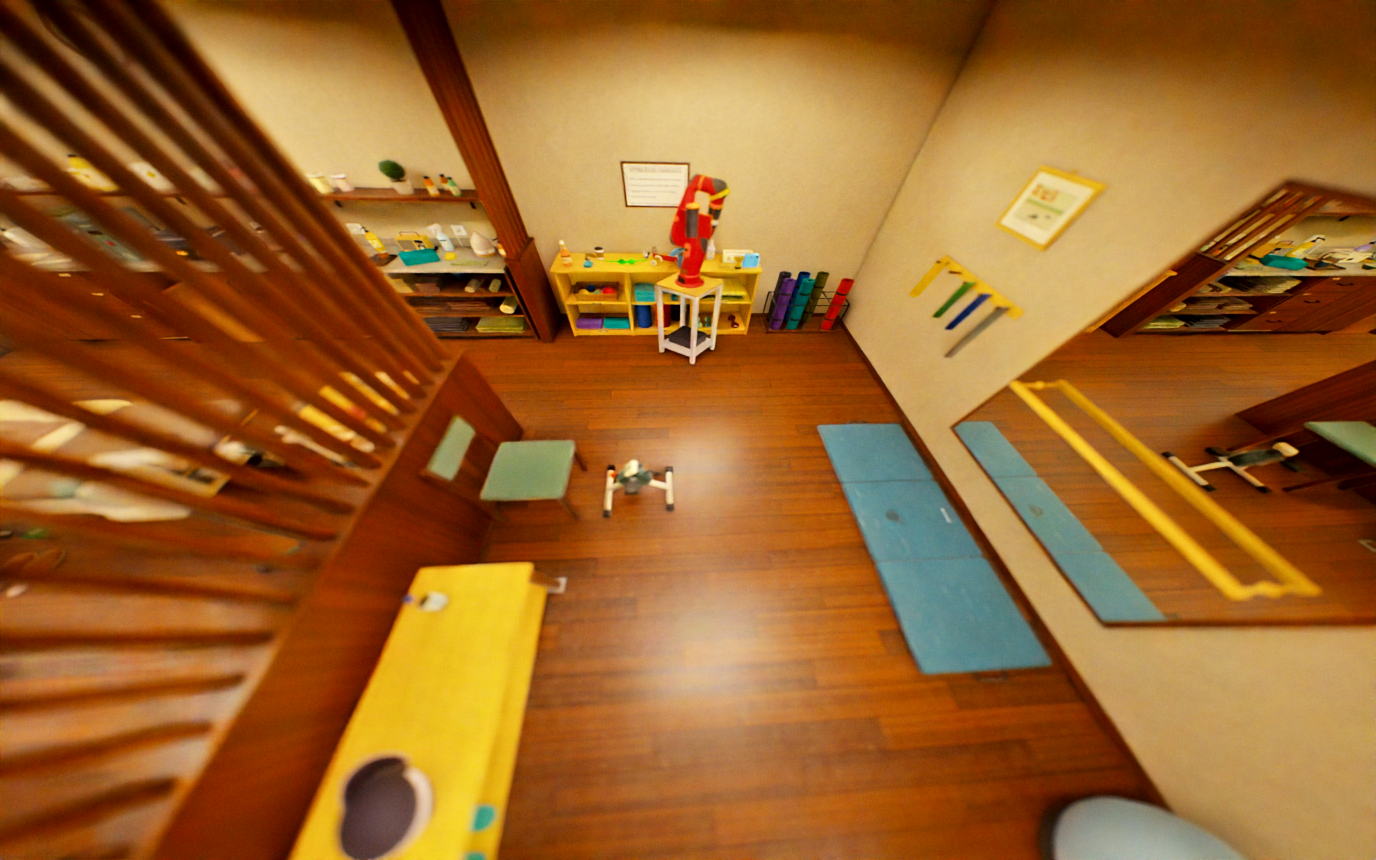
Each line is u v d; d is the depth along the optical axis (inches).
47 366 114.31
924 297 98.12
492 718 43.58
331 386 46.37
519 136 90.84
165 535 29.47
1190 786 50.15
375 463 50.71
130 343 29.09
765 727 58.71
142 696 27.89
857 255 125.41
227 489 85.91
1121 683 57.55
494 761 50.99
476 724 43.09
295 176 41.16
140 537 28.08
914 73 84.05
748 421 106.67
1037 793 54.36
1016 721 60.19
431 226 104.72
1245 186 43.62
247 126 37.05
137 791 27.49
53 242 25.32
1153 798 53.95
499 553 77.20
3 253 22.67
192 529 78.86
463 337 131.05
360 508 47.26
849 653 66.29
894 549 79.07
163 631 29.16
